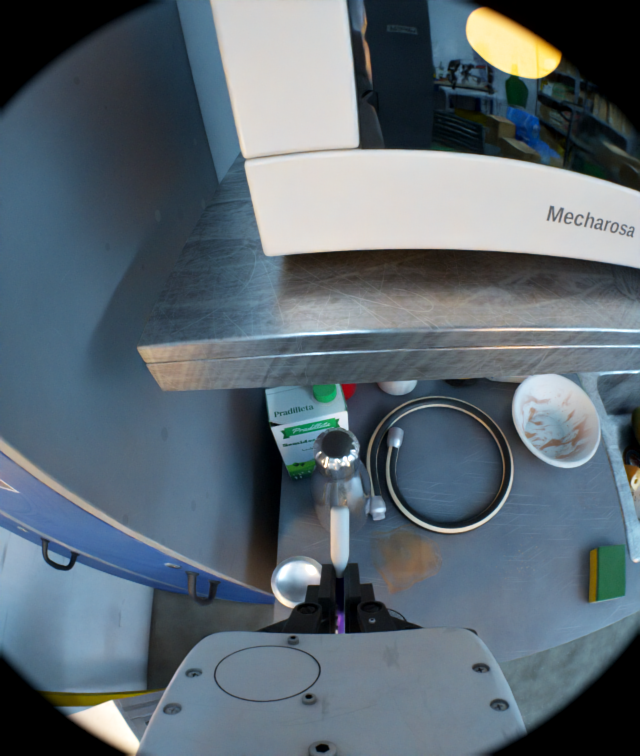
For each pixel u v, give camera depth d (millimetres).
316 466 360
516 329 138
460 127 103
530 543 445
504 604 398
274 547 724
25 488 198
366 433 599
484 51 75
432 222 139
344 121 106
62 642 660
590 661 793
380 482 545
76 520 253
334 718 58
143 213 272
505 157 110
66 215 175
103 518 225
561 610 367
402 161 118
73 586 796
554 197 118
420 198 130
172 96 287
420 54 82
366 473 398
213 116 380
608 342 138
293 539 506
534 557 430
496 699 56
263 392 717
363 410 626
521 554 438
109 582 978
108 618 912
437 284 157
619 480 461
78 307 198
